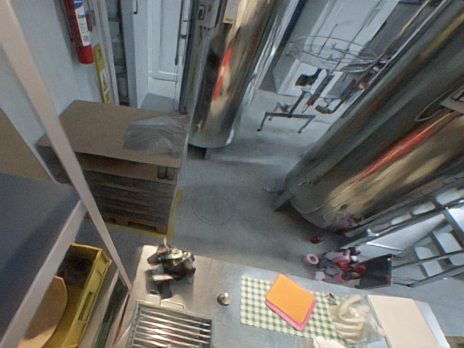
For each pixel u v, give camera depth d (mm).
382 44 4037
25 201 279
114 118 1327
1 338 191
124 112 1372
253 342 597
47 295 548
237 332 609
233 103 1831
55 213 270
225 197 2139
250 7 1276
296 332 614
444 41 888
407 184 1172
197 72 1702
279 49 4519
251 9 1284
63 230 257
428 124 984
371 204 1363
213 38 1463
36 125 1164
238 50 1474
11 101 975
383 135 1139
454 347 710
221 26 1390
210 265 723
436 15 946
